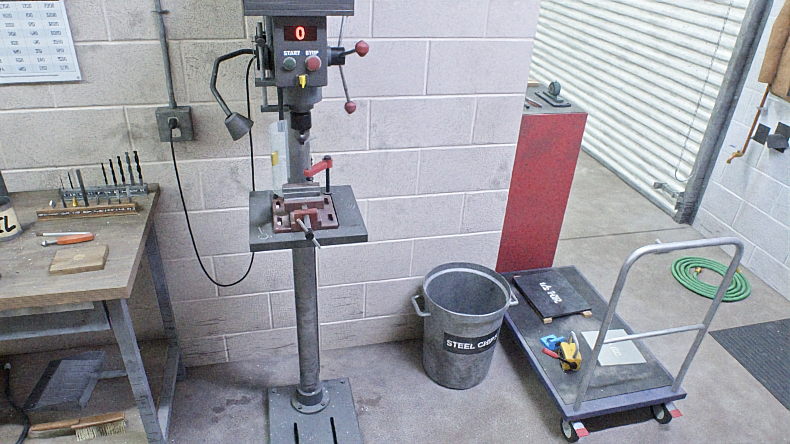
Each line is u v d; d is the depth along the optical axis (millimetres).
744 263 3189
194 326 2204
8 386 1870
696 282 2992
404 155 2028
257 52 1273
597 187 4044
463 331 2075
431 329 2172
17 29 1511
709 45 3268
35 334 1397
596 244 3332
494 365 2398
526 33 1892
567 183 2600
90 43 1590
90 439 1718
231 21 1650
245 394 2191
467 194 2184
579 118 2427
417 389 2258
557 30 4944
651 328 2661
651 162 3851
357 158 1989
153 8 1581
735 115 3169
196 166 1862
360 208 2100
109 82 1656
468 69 1911
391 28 1775
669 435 2100
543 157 2490
